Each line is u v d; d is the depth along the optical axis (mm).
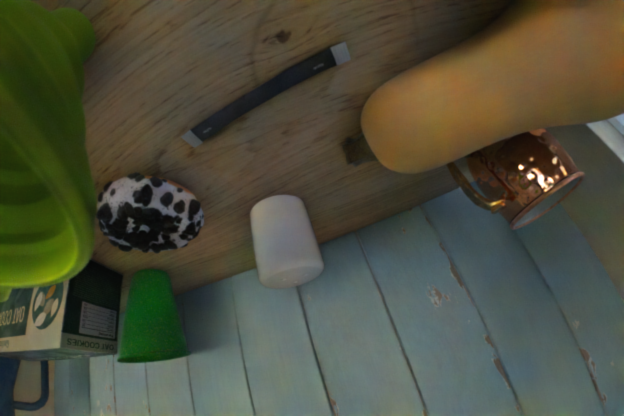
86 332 160
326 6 96
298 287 295
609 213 173
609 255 182
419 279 261
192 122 128
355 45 117
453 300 238
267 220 193
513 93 91
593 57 62
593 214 197
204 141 141
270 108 138
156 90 104
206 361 271
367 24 108
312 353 250
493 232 260
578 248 214
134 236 149
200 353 279
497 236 256
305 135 163
